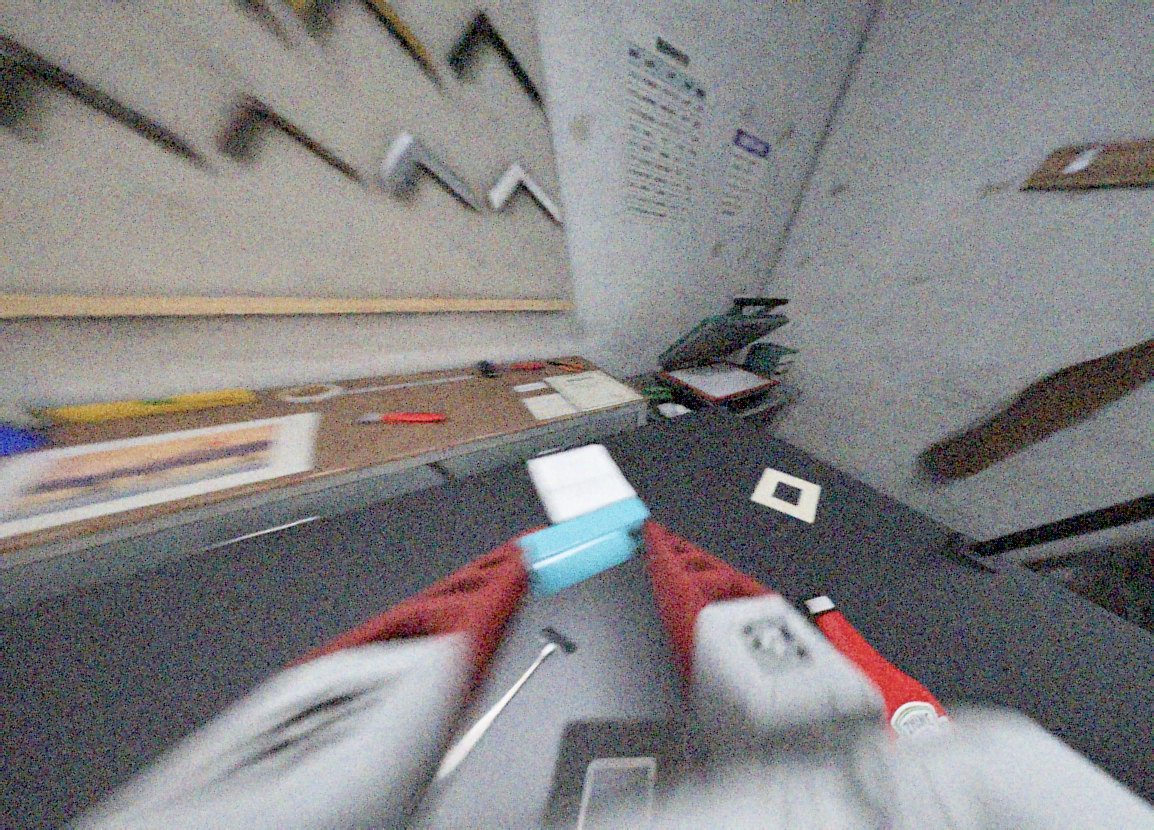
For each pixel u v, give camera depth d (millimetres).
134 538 411
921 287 1037
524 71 550
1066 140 712
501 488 441
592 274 935
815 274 1273
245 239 523
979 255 902
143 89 393
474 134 582
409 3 451
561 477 103
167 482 436
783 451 617
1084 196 729
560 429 748
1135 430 840
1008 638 332
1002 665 307
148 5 362
